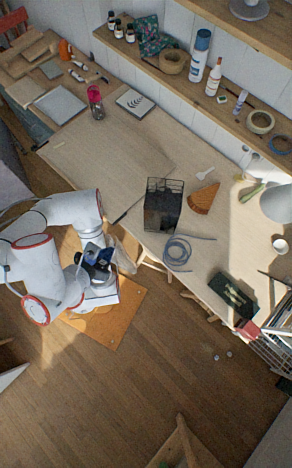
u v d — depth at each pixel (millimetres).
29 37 1532
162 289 1812
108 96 1465
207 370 1637
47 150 1311
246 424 1538
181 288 1816
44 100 1471
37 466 1455
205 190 1219
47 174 2131
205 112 950
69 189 2083
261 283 1102
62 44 1504
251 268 1125
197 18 922
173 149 1341
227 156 1341
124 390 1593
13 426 1520
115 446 1493
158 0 984
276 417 1552
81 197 810
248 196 1209
